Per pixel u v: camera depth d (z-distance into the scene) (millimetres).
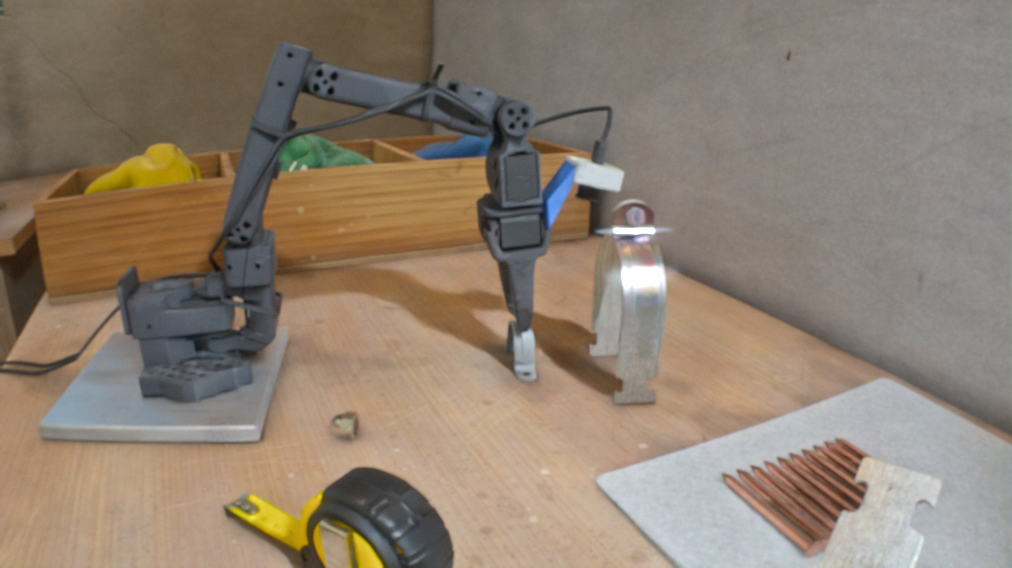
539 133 1068
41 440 382
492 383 513
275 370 498
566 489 385
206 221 688
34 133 1101
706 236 749
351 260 783
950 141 450
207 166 886
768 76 624
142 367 477
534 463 411
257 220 431
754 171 665
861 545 183
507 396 494
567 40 953
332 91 428
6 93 1048
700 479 387
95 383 444
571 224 910
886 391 489
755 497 358
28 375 469
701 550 325
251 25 1259
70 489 338
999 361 428
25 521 302
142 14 1141
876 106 513
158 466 377
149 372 442
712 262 744
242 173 415
